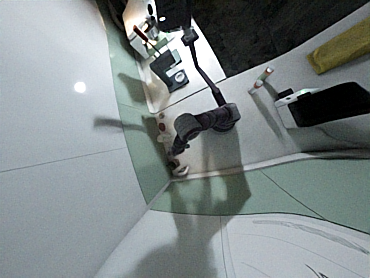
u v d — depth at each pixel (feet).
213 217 0.810
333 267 0.382
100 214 0.713
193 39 0.800
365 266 0.389
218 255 0.482
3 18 0.611
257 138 1.418
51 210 0.490
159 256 0.569
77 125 0.770
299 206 0.568
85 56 0.965
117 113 1.286
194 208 1.013
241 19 3.211
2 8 0.629
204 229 0.711
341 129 0.971
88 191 0.701
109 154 1.013
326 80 0.979
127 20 1.489
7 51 0.559
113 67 1.394
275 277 0.369
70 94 0.753
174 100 2.024
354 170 0.741
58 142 0.605
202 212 0.913
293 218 0.525
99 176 0.836
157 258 0.558
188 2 0.442
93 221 0.645
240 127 1.524
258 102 1.354
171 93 2.039
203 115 0.636
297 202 0.594
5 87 0.503
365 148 0.926
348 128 0.957
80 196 0.633
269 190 0.823
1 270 0.407
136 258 0.586
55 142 0.588
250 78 1.356
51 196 0.503
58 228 0.494
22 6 0.700
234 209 0.799
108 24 1.514
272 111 1.272
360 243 0.428
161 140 1.871
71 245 0.517
